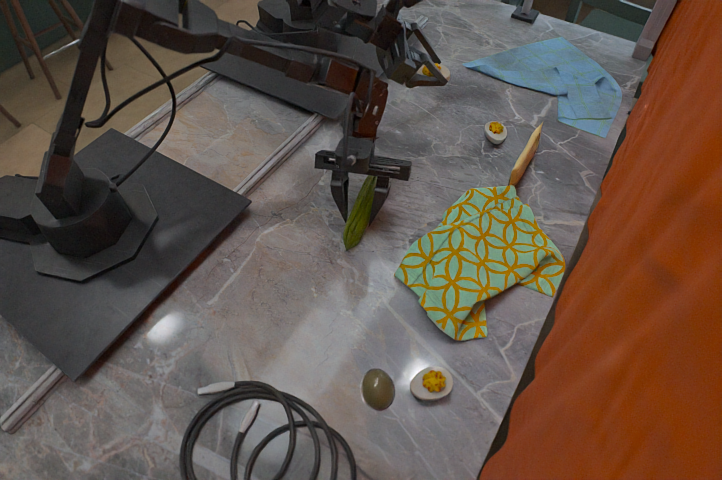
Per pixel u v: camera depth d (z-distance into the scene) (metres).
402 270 0.702
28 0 2.424
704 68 0.412
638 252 0.383
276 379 0.616
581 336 0.407
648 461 0.184
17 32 2.219
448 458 0.554
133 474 0.543
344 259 0.732
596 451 0.244
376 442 0.566
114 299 0.661
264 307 0.682
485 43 1.113
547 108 0.959
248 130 0.922
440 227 0.720
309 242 0.753
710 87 0.371
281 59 0.573
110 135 0.881
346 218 0.752
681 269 0.261
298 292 0.697
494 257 0.707
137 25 0.466
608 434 0.238
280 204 0.803
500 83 1.012
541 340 1.489
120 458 0.554
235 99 0.985
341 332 0.657
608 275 0.437
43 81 2.413
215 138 0.909
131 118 2.199
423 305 0.656
